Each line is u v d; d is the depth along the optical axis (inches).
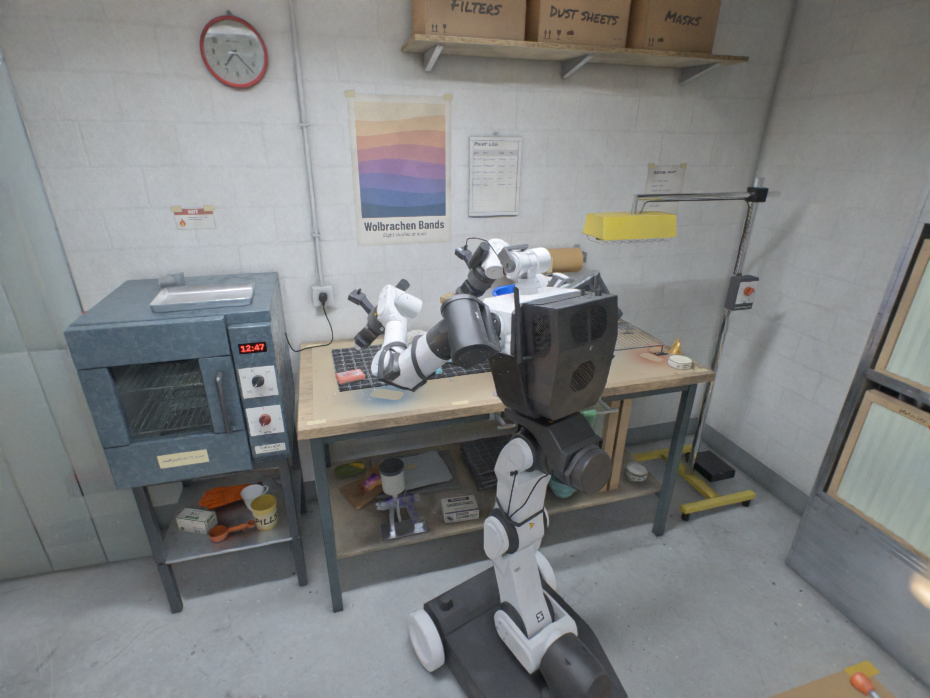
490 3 66.32
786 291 96.08
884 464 70.26
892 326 67.10
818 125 86.74
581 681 54.34
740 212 102.76
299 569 80.11
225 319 60.79
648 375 76.14
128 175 70.44
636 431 119.15
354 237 82.67
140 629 74.16
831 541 78.37
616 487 90.08
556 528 94.37
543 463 50.29
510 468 53.48
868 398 71.10
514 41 68.15
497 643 65.58
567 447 47.56
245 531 78.28
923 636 66.95
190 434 64.71
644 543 91.05
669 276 104.03
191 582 82.09
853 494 74.85
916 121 72.75
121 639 72.66
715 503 96.84
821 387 91.21
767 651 71.90
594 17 70.73
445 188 83.70
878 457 70.77
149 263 75.56
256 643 72.28
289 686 66.65
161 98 68.07
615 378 75.06
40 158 66.90
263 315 62.28
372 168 79.20
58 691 65.76
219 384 60.51
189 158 71.72
